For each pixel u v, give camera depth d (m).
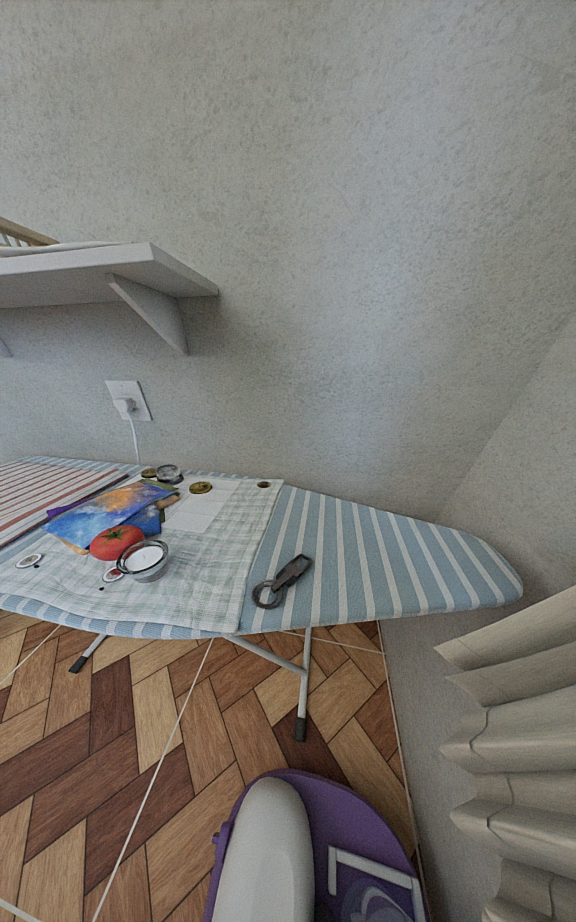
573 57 0.208
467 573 0.278
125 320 0.426
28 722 0.635
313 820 0.441
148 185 0.312
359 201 0.284
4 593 0.258
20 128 0.303
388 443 0.474
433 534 0.339
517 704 0.147
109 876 0.446
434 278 0.313
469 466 0.470
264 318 0.381
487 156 0.248
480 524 0.424
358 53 0.227
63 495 0.409
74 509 0.361
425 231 0.289
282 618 0.232
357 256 0.314
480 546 0.317
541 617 0.151
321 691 0.691
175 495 0.425
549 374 0.330
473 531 0.439
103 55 0.256
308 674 0.728
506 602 0.251
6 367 0.546
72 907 0.421
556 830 0.101
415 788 0.513
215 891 0.382
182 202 0.316
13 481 0.484
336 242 0.310
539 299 0.305
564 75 0.214
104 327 0.442
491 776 0.151
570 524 0.278
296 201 0.294
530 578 0.318
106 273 0.273
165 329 0.368
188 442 0.578
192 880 0.442
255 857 0.370
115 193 0.323
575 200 0.254
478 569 0.283
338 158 0.268
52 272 0.269
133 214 0.333
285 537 0.335
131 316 0.420
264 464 0.574
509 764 0.137
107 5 0.237
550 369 0.329
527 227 0.271
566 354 0.310
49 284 0.312
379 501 0.574
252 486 0.468
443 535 0.337
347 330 0.368
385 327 0.356
